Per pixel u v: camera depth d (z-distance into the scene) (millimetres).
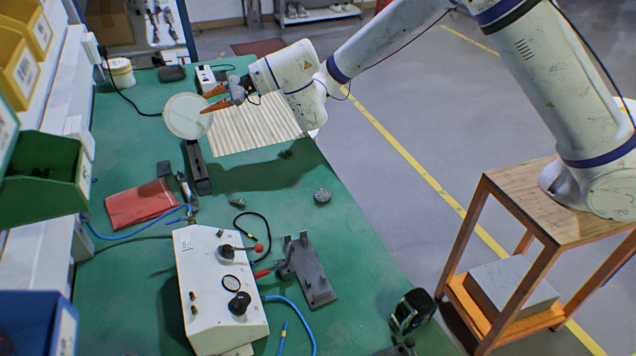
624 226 1037
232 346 709
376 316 773
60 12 1287
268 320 765
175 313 776
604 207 861
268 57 1021
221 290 712
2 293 316
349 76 1124
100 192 1055
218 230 826
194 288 697
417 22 949
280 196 1046
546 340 1566
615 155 793
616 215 862
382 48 1024
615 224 1031
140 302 795
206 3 4205
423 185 2302
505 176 1184
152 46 1718
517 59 765
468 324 1487
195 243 779
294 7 4616
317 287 817
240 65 1710
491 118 2903
